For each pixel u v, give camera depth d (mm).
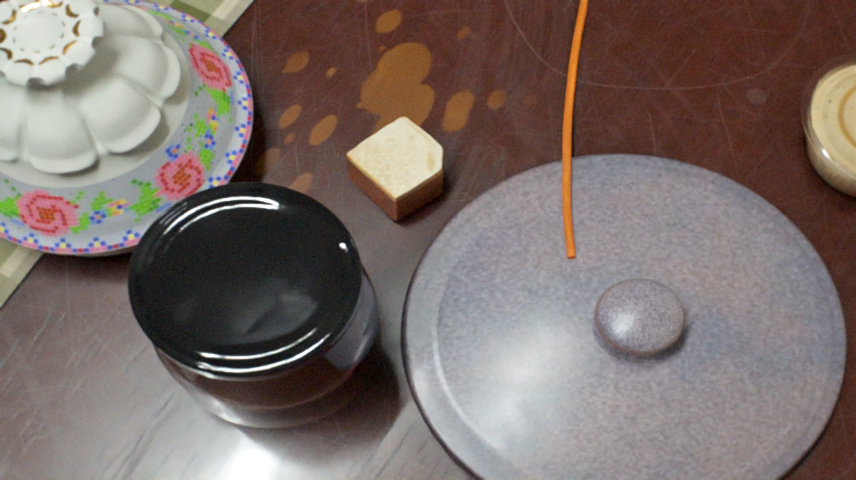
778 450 421
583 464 417
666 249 442
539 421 421
